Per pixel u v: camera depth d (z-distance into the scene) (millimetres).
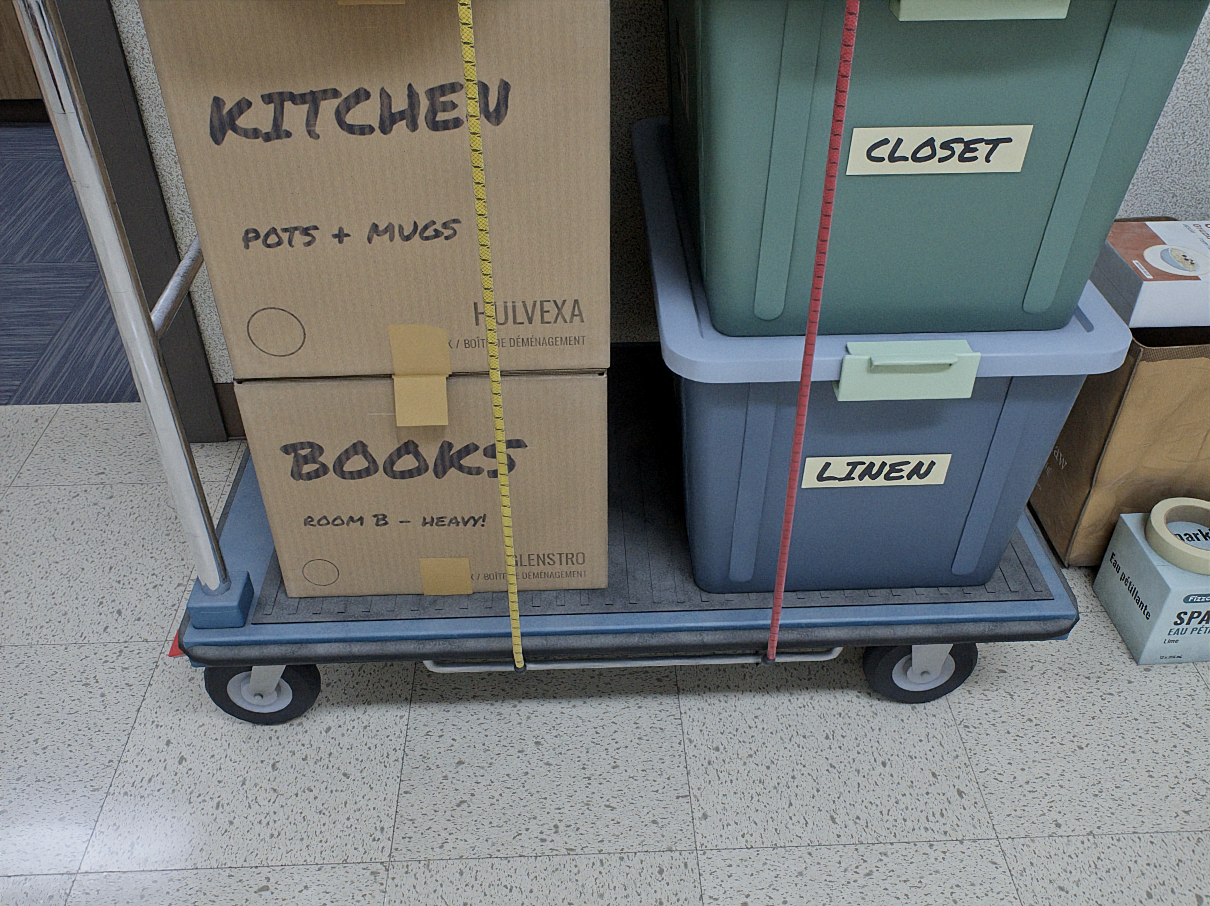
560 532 1030
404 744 1174
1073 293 875
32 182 2354
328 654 1034
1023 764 1153
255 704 1170
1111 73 749
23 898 1033
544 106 781
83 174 771
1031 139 782
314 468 971
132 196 1364
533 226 838
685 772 1145
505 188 818
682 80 987
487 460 973
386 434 951
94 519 1469
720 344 873
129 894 1036
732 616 1057
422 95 772
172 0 724
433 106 777
